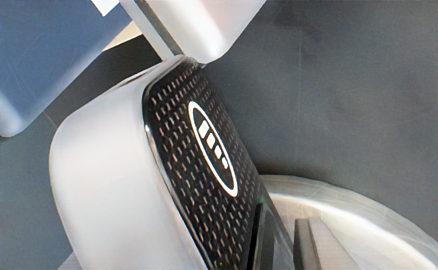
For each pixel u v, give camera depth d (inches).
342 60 12.05
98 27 9.20
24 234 16.92
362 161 13.06
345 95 12.41
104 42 9.24
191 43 6.22
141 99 3.55
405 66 11.64
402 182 12.95
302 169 13.74
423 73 11.57
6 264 16.38
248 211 4.47
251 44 12.61
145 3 6.17
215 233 3.57
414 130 12.24
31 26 8.46
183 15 6.12
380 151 12.77
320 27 11.87
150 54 13.68
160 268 3.26
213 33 6.20
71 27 8.88
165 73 4.17
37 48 8.42
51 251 17.33
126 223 3.26
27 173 17.42
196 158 3.89
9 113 7.93
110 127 3.43
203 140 4.23
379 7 11.25
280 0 11.89
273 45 12.44
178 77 4.42
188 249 3.26
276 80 12.83
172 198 3.29
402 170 12.81
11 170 17.12
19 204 17.04
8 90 7.98
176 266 3.26
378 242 13.03
